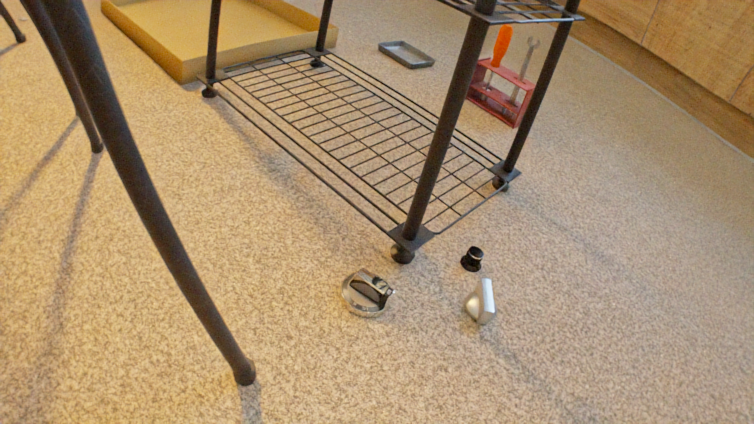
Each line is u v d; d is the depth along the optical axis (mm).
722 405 503
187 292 307
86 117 544
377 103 803
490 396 463
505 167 729
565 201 778
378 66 1008
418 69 1047
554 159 883
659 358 547
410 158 758
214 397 395
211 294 480
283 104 798
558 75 1309
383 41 1138
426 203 527
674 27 1387
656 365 537
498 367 493
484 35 401
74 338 389
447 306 545
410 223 546
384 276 558
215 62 735
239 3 1164
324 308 504
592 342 548
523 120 676
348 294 513
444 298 553
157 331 428
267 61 841
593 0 1574
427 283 565
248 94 801
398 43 1119
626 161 984
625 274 668
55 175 544
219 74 767
